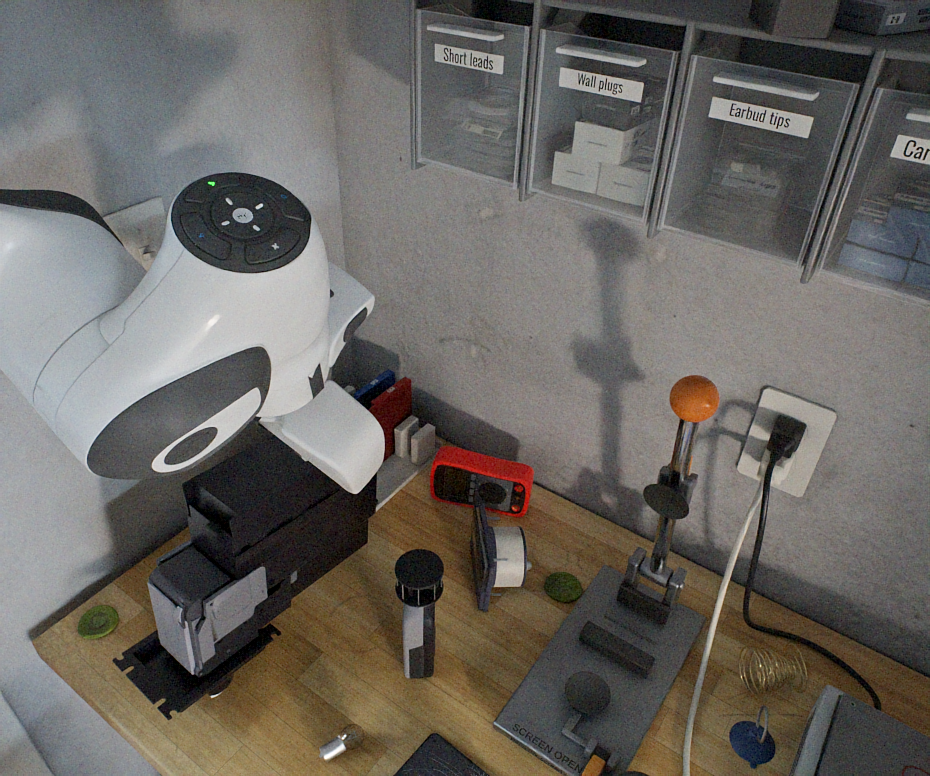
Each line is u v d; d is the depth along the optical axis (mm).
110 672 777
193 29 718
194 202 376
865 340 669
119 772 1046
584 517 974
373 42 831
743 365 755
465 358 992
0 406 698
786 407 744
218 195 377
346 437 548
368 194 951
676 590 797
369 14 816
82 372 363
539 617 847
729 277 718
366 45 839
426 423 1111
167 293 364
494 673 789
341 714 748
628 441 894
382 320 1055
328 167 946
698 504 877
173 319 365
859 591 802
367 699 762
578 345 868
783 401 742
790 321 703
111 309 377
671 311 773
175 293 363
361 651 806
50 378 368
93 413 361
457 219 883
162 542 949
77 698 923
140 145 719
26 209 387
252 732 730
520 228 836
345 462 545
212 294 364
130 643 806
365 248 1003
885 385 678
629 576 829
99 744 989
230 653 752
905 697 775
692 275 740
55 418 374
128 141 707
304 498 743
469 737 732
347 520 823
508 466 948
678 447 661
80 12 625
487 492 953
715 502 861
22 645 822
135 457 376
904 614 782
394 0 788
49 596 829
